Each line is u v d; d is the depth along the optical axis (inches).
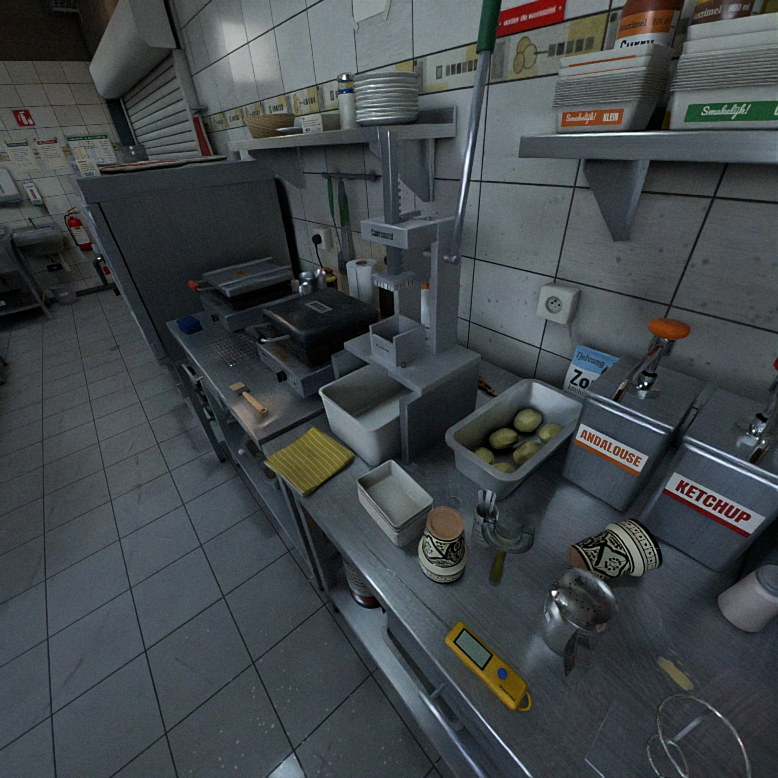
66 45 145.92
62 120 154.53
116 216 51.04
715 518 20.75
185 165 60.51
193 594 57.13
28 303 156.93
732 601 19.56
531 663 19.05
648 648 19.21
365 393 37.04
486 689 18.24
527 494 28.08
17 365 125.26
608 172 22.71
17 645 51.55
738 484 19.12
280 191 68.63
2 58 136.21
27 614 55.24
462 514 26.94
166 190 53.61
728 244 23.75
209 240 60.35
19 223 159.23
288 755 41.10
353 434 30.86
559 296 32.91
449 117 35.17
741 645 18.95
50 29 141.10
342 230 53.57
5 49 135.71
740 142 14.37
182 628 53.00
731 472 19.16
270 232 66.42
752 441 19.06
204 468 79.87
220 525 67.57
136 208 52.17
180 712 44.71
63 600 56.94
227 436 74.32
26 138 149.72
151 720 44.09
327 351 39.31
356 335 41.08
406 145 36.65
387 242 25.62
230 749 41.64
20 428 95.07
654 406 22.36
